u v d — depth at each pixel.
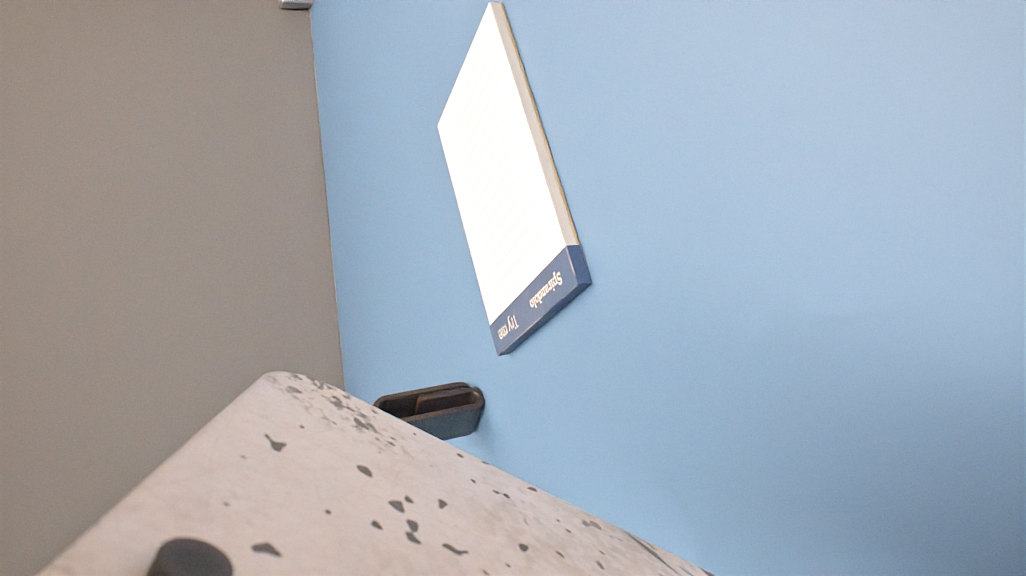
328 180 0.831
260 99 0.809
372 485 0.058
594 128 0.269
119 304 0.783
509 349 0.364
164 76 0.763
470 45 0.373
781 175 0.185
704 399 0.227
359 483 0.057
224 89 0.791
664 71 0.225
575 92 0.279
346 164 0.720
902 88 0.150
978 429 0.144
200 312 0.821
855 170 0.164
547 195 0.297
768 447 0.202
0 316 0.737
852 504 0.176
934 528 0.156
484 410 0.424
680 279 0.231
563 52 0.283
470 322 0.428
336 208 0.805
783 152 0.184
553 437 0.338
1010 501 0.139
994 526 0.142
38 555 0.791
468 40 0.375
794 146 0.180
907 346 0.157
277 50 0.807
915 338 0.155
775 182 0.188
